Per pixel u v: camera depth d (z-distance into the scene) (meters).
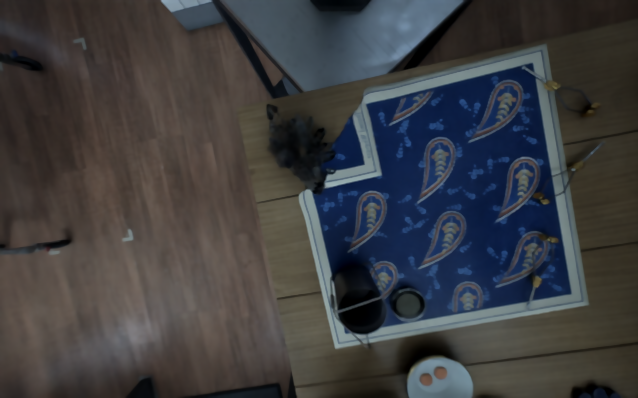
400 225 0.233
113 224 1.086
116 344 1.132
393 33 0.311
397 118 0.225
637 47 0.208
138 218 1.077
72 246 1.107
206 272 1.076
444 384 0.237
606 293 0.226
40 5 1.030
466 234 0.229
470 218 0.228
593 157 0.217
